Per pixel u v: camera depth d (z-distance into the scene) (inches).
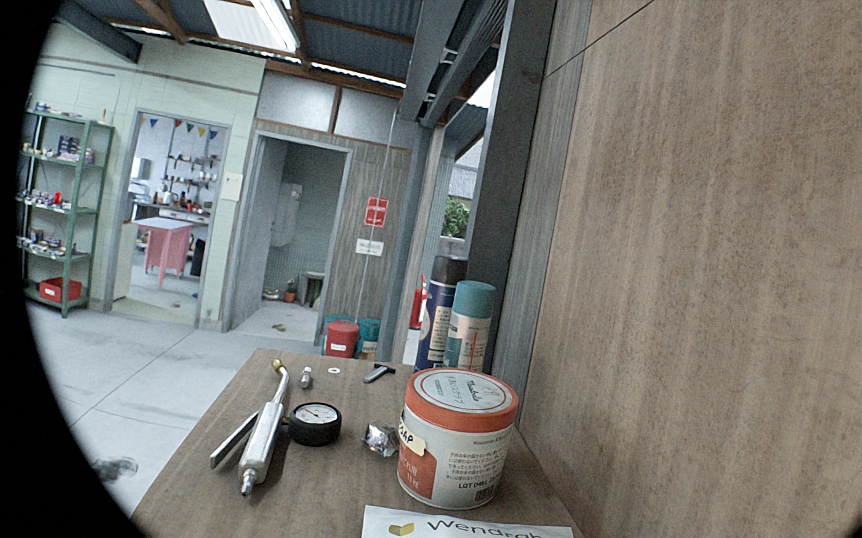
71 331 116.40
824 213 11.26
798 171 12.33
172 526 11.62
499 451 17.39
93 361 104.40
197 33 148.36
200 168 262.71
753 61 14.78
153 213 254.81
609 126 24.67
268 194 178.70
